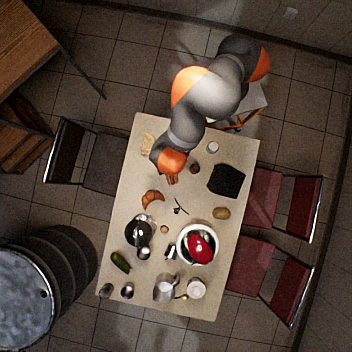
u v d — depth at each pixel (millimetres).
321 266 2134
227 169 1435
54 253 1635
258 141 1484
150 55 2250
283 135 2231
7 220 2247
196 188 1484
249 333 2215
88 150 2246
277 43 2232
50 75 2257
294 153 2228
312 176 1446
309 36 2012
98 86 2251
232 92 812
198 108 834
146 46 2251
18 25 1268
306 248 2218
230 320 2218
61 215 2242
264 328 2214
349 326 1626
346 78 2231
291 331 2211
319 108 2230
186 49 2247
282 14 1844
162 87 2245
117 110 2247
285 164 2228
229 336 2217
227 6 1912
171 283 1336
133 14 2256
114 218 1487
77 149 1588
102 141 1777
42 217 2244
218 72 901
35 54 1265
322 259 2147
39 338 1367
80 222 2240
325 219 2219
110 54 2253
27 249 1452
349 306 1677
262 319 2215
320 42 2047
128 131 2244
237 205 1481
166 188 1486
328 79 2232
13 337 1395
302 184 1512
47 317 1394
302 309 2213
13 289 1398
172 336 2222
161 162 1113
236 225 1480
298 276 1427
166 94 2244
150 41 2251
